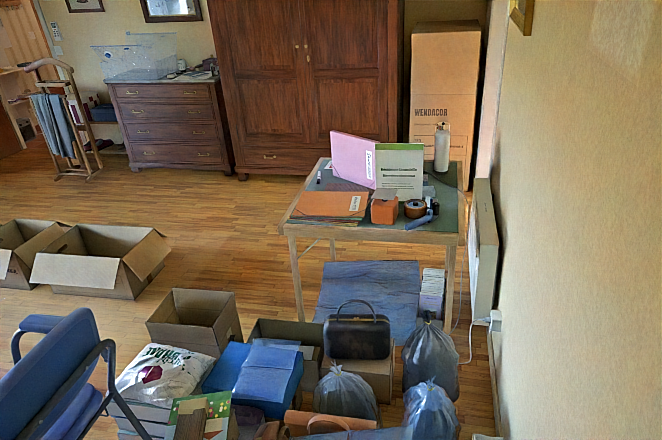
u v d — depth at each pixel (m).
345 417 1.698
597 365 0.815
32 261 2.886
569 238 1.020
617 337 0.734
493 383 2.031
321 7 3.362
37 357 1.222
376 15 3.315
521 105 1.746
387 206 1.972
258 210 3.707
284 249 3.184
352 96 3.626
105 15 4.335
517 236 1.678
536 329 1.300
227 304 2.173
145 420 1.844
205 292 2.266
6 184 4.483
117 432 1.919
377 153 2.068
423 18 3.781
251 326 2.533
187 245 3.309
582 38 1.010
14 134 5.191
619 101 0.776
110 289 2.788
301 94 3.701
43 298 2.875
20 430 1.206
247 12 3.489
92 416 1.539
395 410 2.015
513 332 1.665
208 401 1.682
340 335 1.962
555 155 1.184
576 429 0.916
